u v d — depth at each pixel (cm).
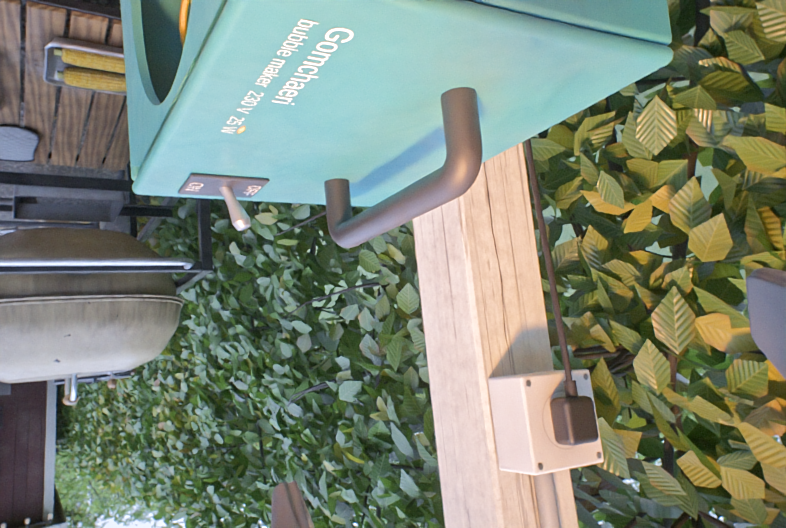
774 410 57.8
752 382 58.4
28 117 199.4
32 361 141.7
